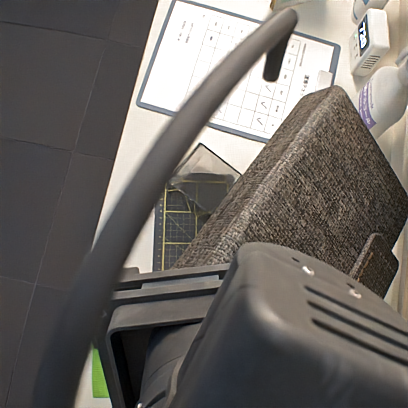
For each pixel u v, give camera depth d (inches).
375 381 2.50
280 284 3.13
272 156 12.11
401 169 25.01
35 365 52.63
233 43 27.59
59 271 55.58
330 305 3.17
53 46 62.92
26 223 56.60
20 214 56.79
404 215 14.81
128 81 62.69
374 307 3.57
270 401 2.60
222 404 2.71
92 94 61.69
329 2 29.25
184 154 2.03
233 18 28.04
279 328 2.55
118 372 7.29
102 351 7.88
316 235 12.16
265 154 12.53
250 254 3.61
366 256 13.03
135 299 7.56
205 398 2.83
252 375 2.59
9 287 54.51
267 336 2.54
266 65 4.19
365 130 13.63
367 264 13.05
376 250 13.32
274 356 2.52
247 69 2.56
